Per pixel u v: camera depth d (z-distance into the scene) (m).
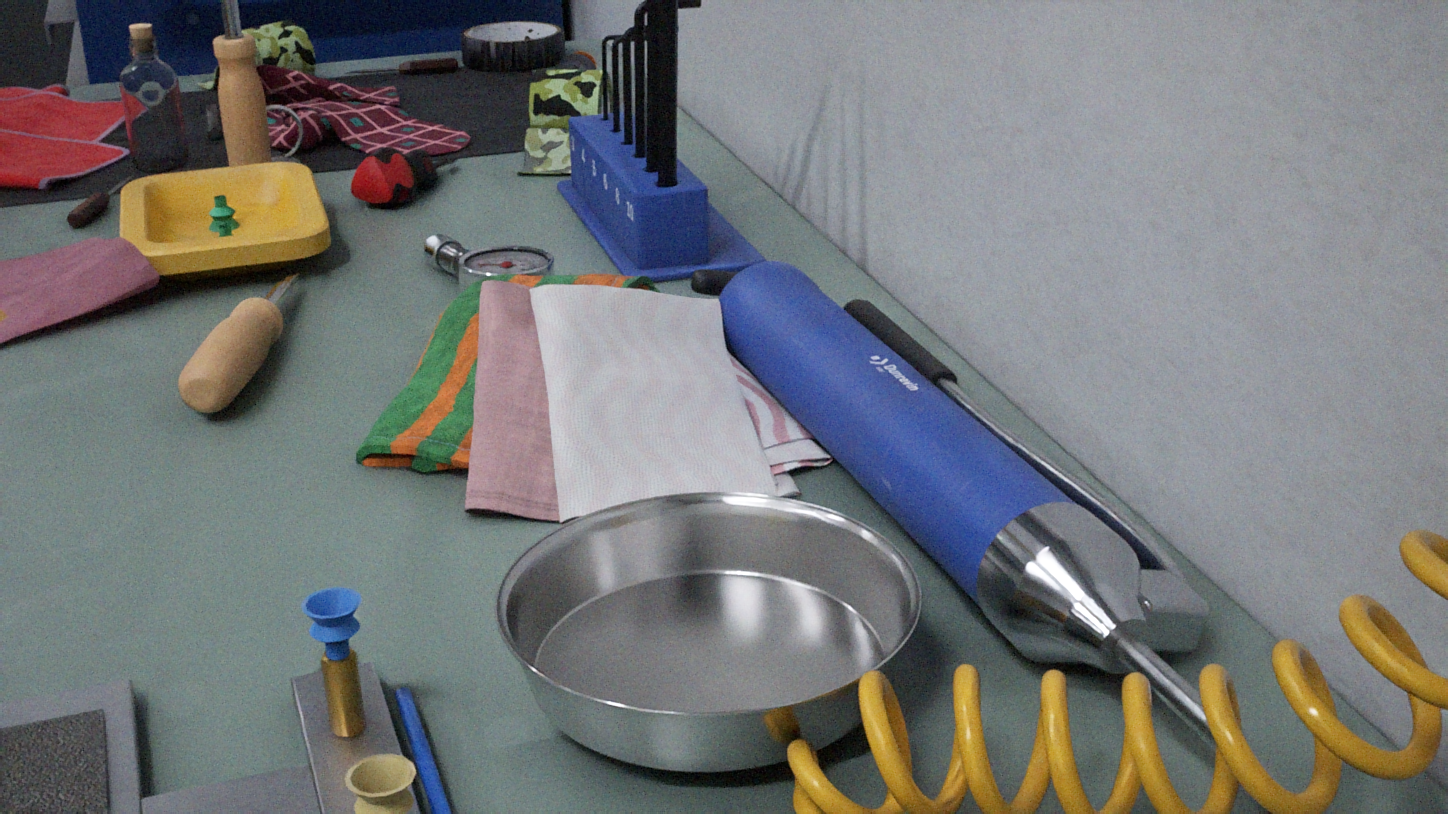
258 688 0.637
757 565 0.680
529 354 0.808
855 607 0.655
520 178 1.200
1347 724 0.604
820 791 0.536
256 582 0.707
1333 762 0.507
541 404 0.785
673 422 0.791
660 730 0.556
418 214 1.133
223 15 1.134
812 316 0.816
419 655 0.655
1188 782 0.576
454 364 0.841
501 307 0.831
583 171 1.126
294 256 1.011
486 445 0.766
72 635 0.672
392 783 0.495
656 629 0.646
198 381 0.833
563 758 0.595
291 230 1.016
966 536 0.653
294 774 0.573
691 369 0.828
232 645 0.664
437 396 0.825
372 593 0.697
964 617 0.673
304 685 0.620
